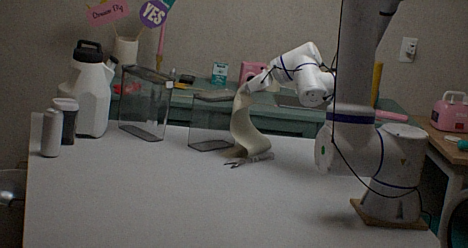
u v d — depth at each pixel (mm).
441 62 4674
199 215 3138
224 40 4507
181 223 3053
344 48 3201
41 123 3797
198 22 4468
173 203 3204
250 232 3067
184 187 3360
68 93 3647
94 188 3226
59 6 4366
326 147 3217
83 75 3644
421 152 3266
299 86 3578
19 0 4336
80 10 4383
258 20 4501
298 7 4509
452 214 2660
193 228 3029
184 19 4456
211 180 3468
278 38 4537
